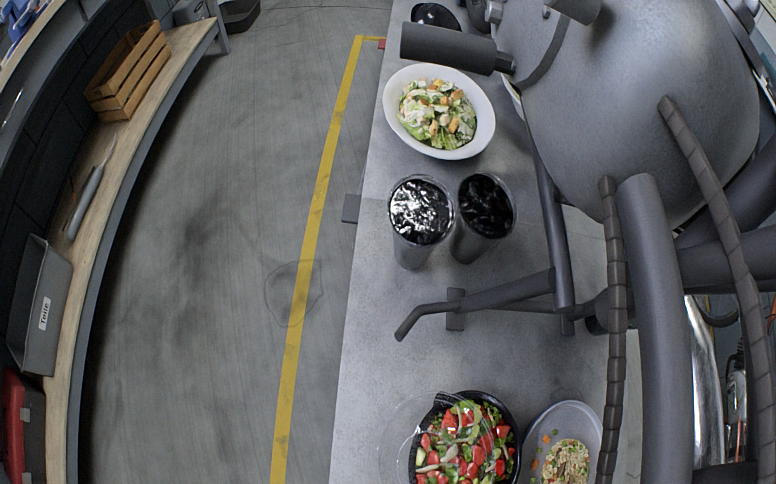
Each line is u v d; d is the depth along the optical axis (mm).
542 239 520
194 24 1139
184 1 1239
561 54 182
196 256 920
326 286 922
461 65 254
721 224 67
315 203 1032
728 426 524
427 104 531
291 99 1231
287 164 1090
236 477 666
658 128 119
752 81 60
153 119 895
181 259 909
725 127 85
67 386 446
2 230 324
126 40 850
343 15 1551
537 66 209
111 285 828
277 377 802
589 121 167
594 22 136
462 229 406
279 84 1271
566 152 201
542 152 244
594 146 170
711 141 96
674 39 83
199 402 736
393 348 431
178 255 912
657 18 88
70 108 683
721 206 67
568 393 411
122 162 773
